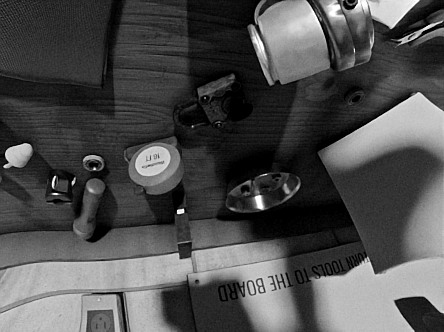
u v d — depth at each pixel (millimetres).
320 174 553
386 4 240
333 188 633
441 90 399
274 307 525
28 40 203
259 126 379
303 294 555
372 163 389
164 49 252
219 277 545
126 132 333
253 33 199
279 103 349
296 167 505
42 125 288
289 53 191
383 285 599
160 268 543
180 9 223
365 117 417
